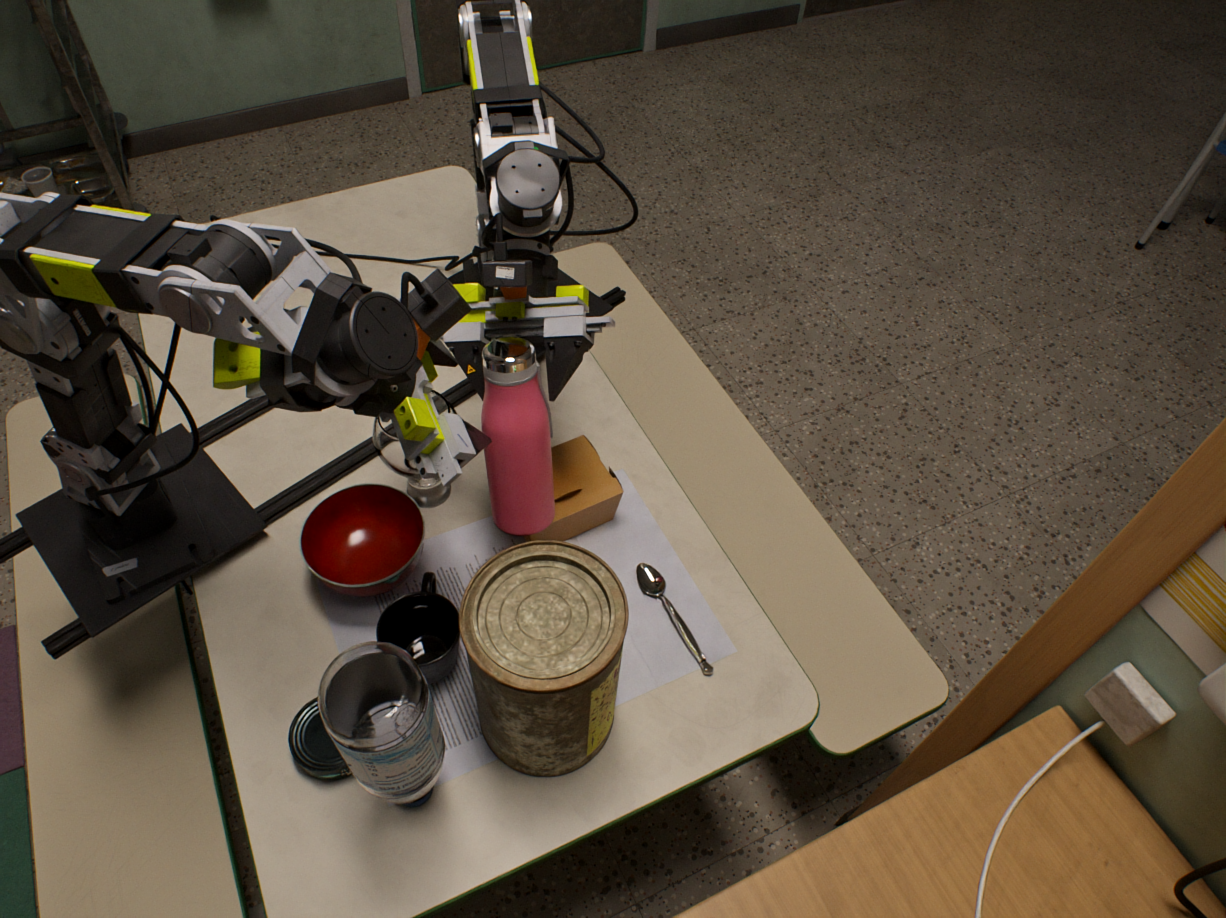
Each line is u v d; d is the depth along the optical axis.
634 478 1.124
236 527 1.024
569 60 3.179
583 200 2.642
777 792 1.519
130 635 1.249
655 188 2.696
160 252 0.607
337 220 1.459
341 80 2.858
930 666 1.259
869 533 1.882
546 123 0.862
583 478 1.036
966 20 3.588
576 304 0.850
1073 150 2.943
